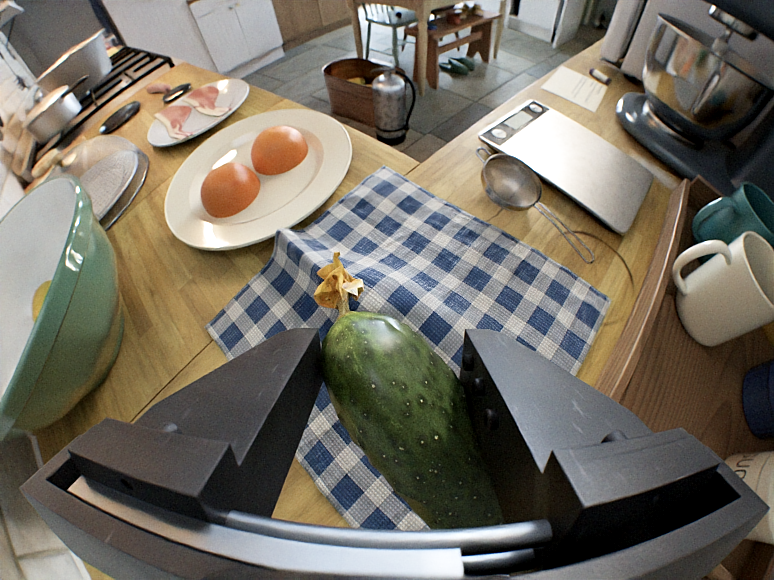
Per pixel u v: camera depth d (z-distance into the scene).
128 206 0.369
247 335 0.256
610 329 0.227
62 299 0.148
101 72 0.697
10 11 0.501
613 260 0.256
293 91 2.147
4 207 0.392
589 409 0.061
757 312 0.127
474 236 0.280
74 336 0.167
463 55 2.246
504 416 0.067
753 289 0.126
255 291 0.275
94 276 0.190
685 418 0.174
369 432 0.093
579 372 0.216
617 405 0.060
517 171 0.294
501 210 0.294
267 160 0.321
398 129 1.582
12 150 0.509
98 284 0.195
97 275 0.194
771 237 0.140
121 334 0.267
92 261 0.189
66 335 0.158
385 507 0.188
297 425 0.087
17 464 0.177
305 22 2.512
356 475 0.200
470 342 0.104
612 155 0.301
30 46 1.104
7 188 0.427
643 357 0.204
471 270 0.264
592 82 0.416
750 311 0.133
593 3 2.563
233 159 0.362
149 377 0.249
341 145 0.329
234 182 0.297
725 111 0.193
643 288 0.232
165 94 0.523
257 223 0.292
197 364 0.251
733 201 0.167
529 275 0.257
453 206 0.297
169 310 0.280
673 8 0.245
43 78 0.542
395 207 0.302
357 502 0.192
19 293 0.241
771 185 0.197
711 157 0.277
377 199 0.307
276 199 0.317
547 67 2.118
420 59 1.659
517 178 0.312
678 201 0.248
